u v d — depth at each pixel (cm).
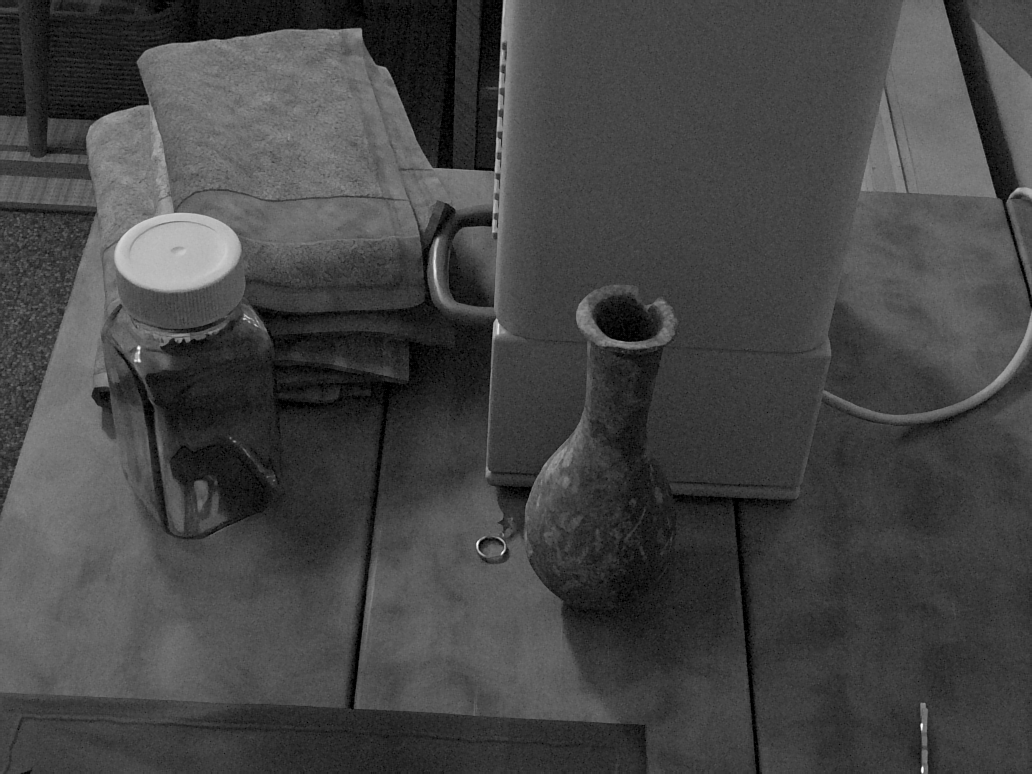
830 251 64.4
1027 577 71.8
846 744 65.5
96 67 223.9
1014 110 141.8
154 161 80.8
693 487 73.0
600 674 67.3
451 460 74.9
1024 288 84.9
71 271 210.3
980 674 68.2
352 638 68.0
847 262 85.6
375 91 85.4
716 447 71.3
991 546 72.9
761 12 57.4
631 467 64.0
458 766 63.9
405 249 75.7
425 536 71.8
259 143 79.5
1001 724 66.5
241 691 66.0
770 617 69.7
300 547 71.1
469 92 218.8
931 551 72.6
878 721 66.4
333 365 75.3
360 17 251.6
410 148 82.8
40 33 213.5
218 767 63.4
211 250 64.4
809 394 69.1
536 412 70.2
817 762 64.9
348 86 84.0
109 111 229.6
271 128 80.5
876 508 74.1
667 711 66.2
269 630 68.0
